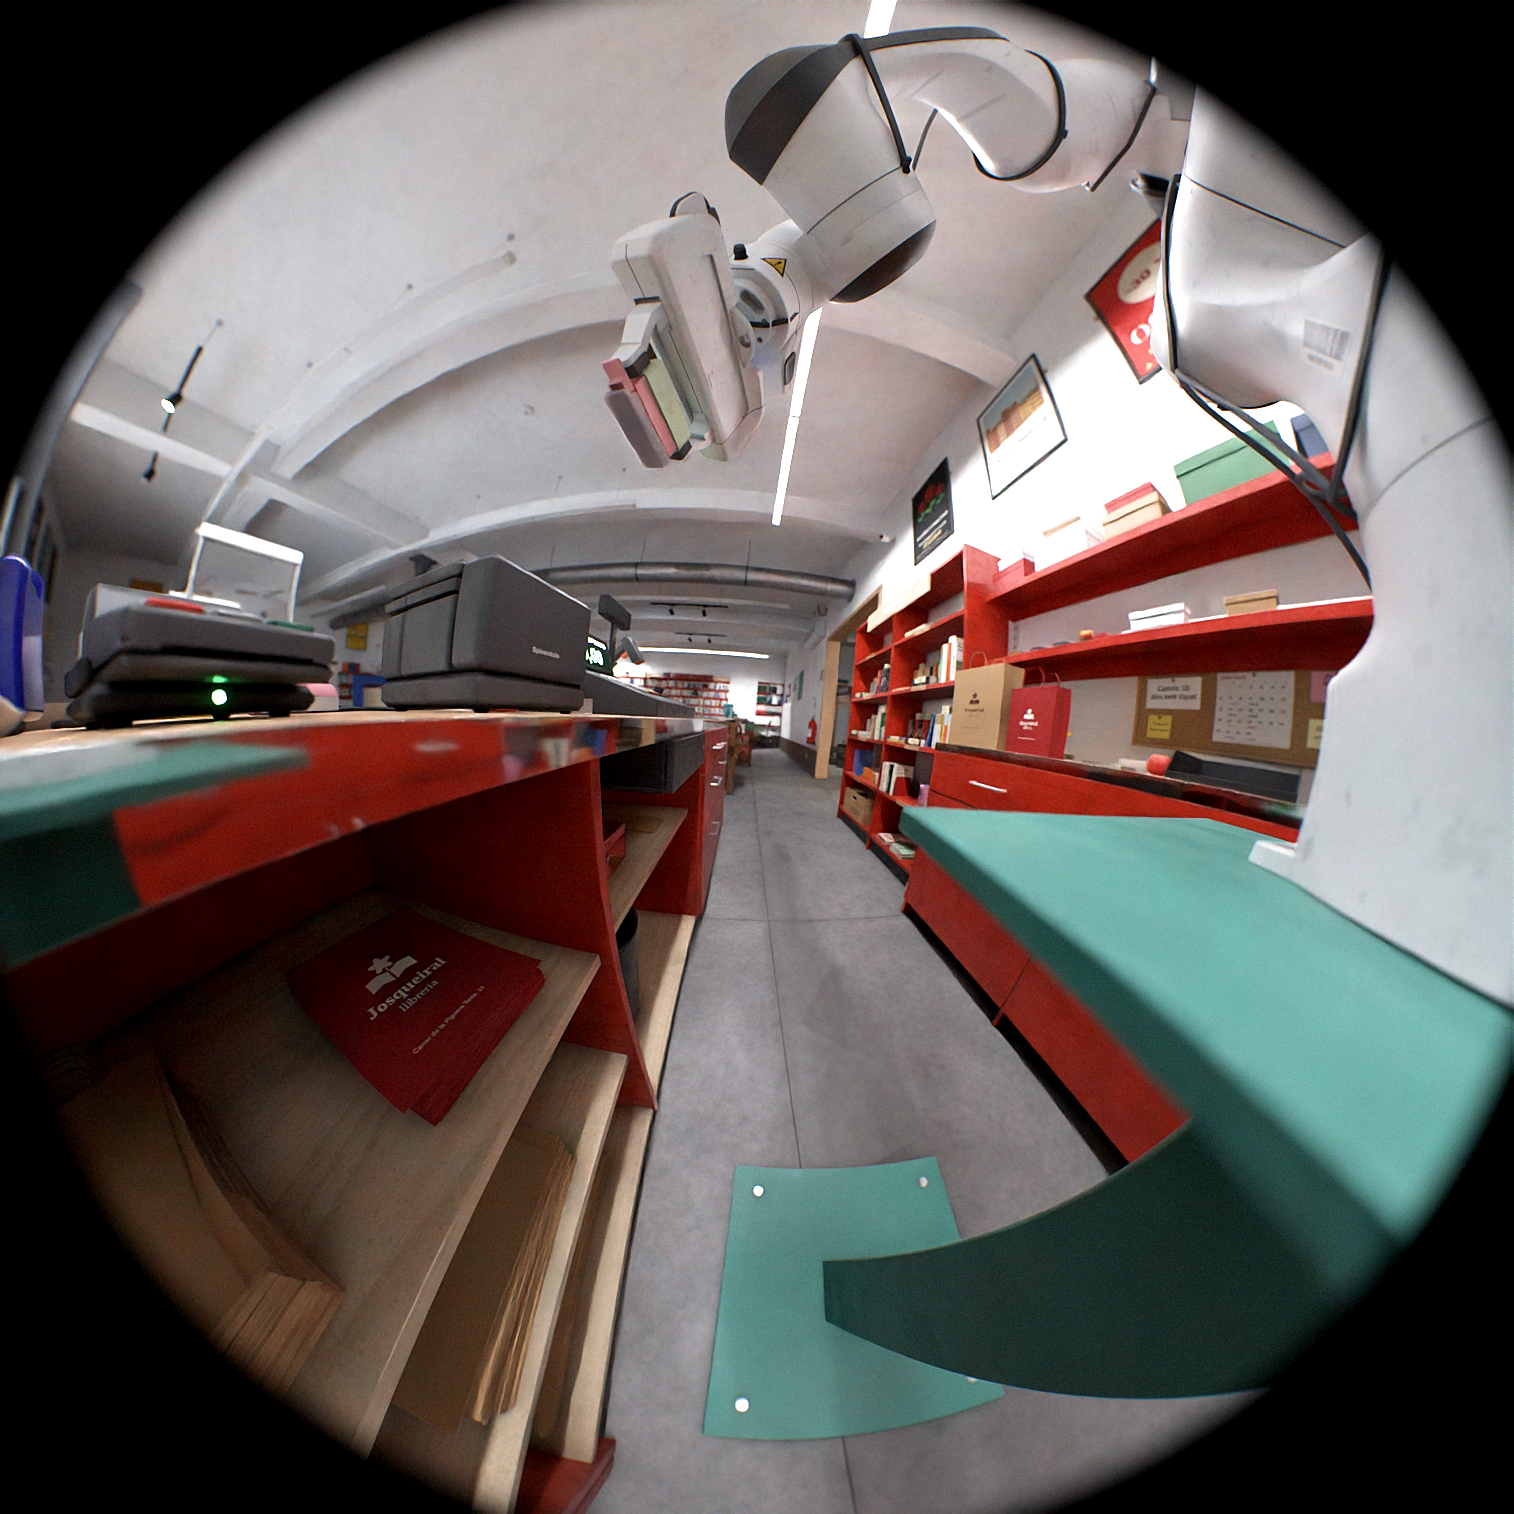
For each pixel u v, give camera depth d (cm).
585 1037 30.4
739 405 16.2
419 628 15.0
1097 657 67.8
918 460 162.7
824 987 83.0
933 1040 59.1
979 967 71.5
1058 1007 41.6
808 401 126.6
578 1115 20.3
